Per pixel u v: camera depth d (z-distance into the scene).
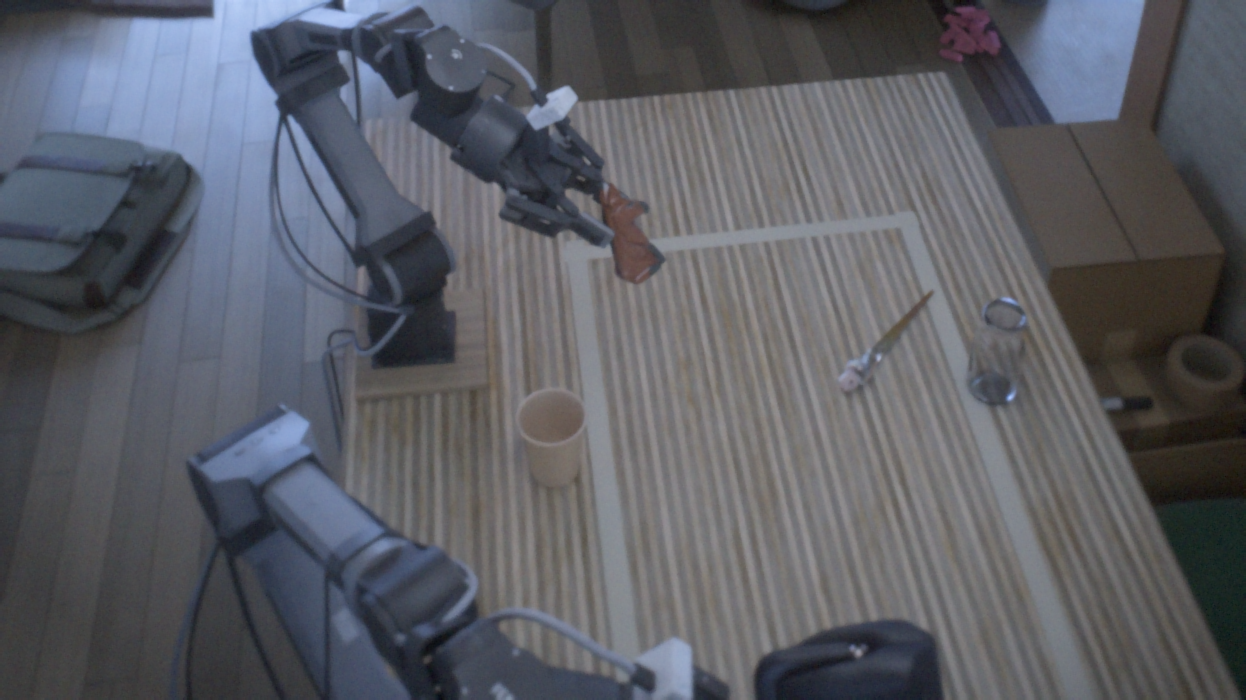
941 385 1.662
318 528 1.001
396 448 1.590
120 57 3.429
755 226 1.874
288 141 3.182
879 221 1.881
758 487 1.549
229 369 2.659
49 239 2.790
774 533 1.503
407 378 1.656
